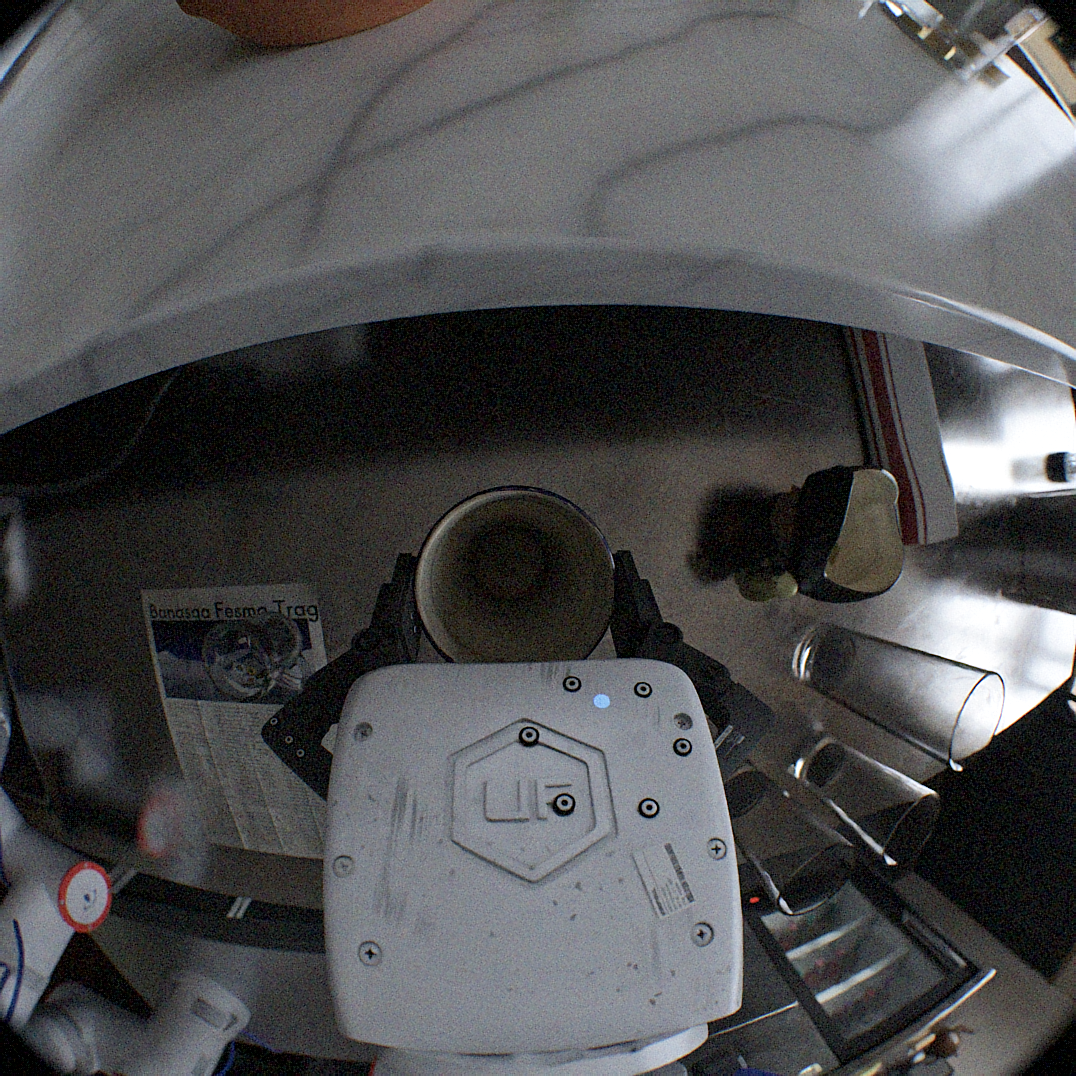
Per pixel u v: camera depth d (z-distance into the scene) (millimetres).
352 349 274
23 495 126
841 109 94
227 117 76
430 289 104
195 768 269
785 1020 651
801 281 103
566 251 93
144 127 72
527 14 83
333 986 53
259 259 81
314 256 83
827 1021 601
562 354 287
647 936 63
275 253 81
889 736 325
